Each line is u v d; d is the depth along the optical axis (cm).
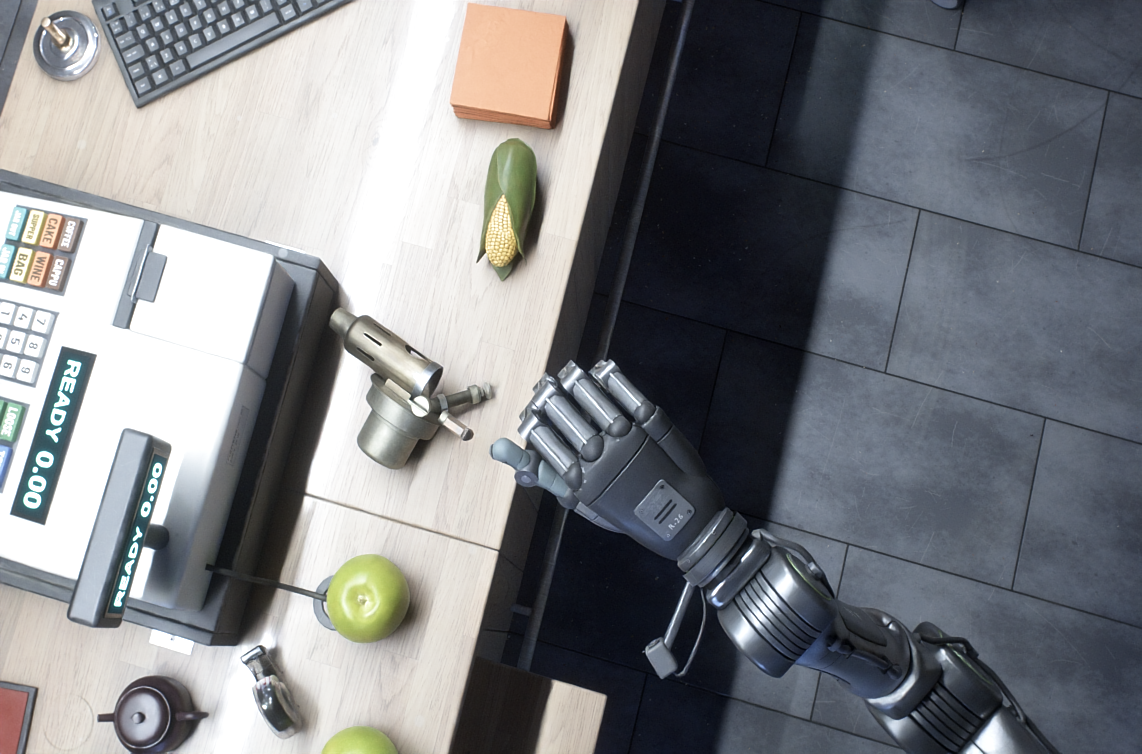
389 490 158.1
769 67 261.6
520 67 161.9
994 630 242.9
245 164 165.2
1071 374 249.9
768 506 247.9
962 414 249.4
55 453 139.8
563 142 164.2
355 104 165.9
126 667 155.8
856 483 248.0
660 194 258.2
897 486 247.7
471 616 155.4
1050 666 241.6
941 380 250.6
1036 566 244.5
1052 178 256.1
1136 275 252.5
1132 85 258.5
